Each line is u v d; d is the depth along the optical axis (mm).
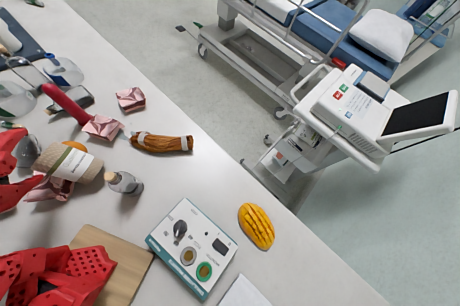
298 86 647
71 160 262
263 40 1703
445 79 935
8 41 379
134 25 1913
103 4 1978
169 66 1728
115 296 245
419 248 426
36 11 491
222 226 326
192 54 1875
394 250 471
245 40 1725
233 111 1618
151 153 365
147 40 1841
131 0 2116
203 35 1598
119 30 1830
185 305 266
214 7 2409
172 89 1601
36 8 496
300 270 317
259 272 304
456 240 380
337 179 1076
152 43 1835
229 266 299
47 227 277
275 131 1604
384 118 568
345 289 317
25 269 171
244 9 1088
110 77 435
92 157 294
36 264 183
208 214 331
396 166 723
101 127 340
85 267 244
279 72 1593
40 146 330
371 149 527
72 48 454
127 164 345
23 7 489
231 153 1412
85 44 469
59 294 187
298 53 1004
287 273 311
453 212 426
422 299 353
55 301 183
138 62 1674
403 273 414
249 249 317
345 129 546
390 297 399
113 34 1786
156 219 311
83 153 284
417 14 1155
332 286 315
